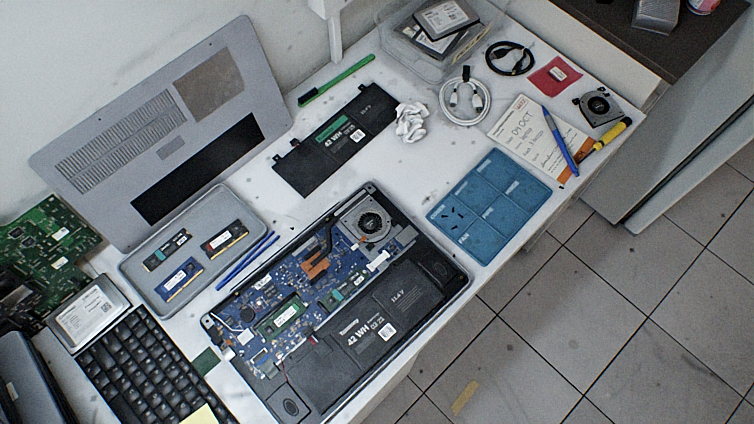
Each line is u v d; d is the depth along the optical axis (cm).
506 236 83.8
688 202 169.9
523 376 147.8
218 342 75.2
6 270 68.9
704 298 157.2
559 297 157.0
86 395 73.9
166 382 74.3
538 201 86.3
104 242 83.0
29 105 60.0
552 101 94.5
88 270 81.2
